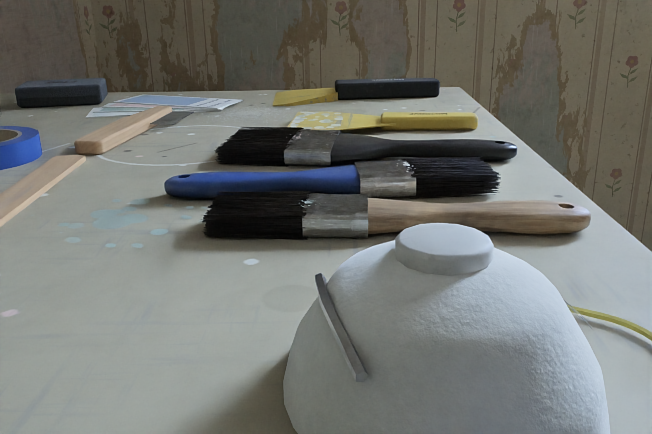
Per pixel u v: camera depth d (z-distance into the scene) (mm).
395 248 222
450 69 1507
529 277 214
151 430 217
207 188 444
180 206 439
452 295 197
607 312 288
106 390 239
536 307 200
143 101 821
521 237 373
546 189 458
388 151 537
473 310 193
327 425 199
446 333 188
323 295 219
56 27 1301
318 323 219
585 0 1449
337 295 216
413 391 185
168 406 229
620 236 372
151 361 257
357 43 1493
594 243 363
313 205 383
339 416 195
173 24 1490
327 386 201
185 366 253
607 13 1457
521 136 1555
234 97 868
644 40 1474
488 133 631
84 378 247
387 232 377
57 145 618
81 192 473
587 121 1538
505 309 195
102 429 218
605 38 1475
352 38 1489
